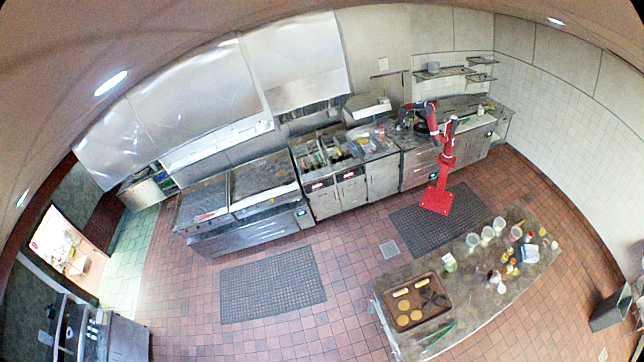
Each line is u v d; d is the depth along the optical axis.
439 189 2.657
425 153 2.565
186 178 2.865
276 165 2.810
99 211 3.661
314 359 1.780
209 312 2.374
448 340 0.995
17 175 0.160
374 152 2.543
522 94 2.337
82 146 1.052
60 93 0.147
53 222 3.676
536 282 1.505
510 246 1.272
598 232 1.185
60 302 1.053
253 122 2.629
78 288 2.201
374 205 3.107
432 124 2.012
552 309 1.161
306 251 2.814
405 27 2.167
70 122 0.389
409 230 2.653
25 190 0.367
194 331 2.171
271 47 1.594
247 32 1.446
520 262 1.143
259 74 1.730
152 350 1.923
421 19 2.104
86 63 0.152
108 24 0.111
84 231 2.942
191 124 1.342
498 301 1.031
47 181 1.334
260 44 1.550
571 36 0.859
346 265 2.539
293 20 1.473
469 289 1.190
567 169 1.806
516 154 2.961
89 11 0.062
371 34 2.187
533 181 2.478
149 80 1.030
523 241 1.244
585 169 1.419
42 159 0.366
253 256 2.937
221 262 2.964
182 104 1.227
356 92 2.697
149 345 1.985
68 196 2.661
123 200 4.032
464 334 0.980
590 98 1.002
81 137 1.008
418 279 1.379
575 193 1.692
